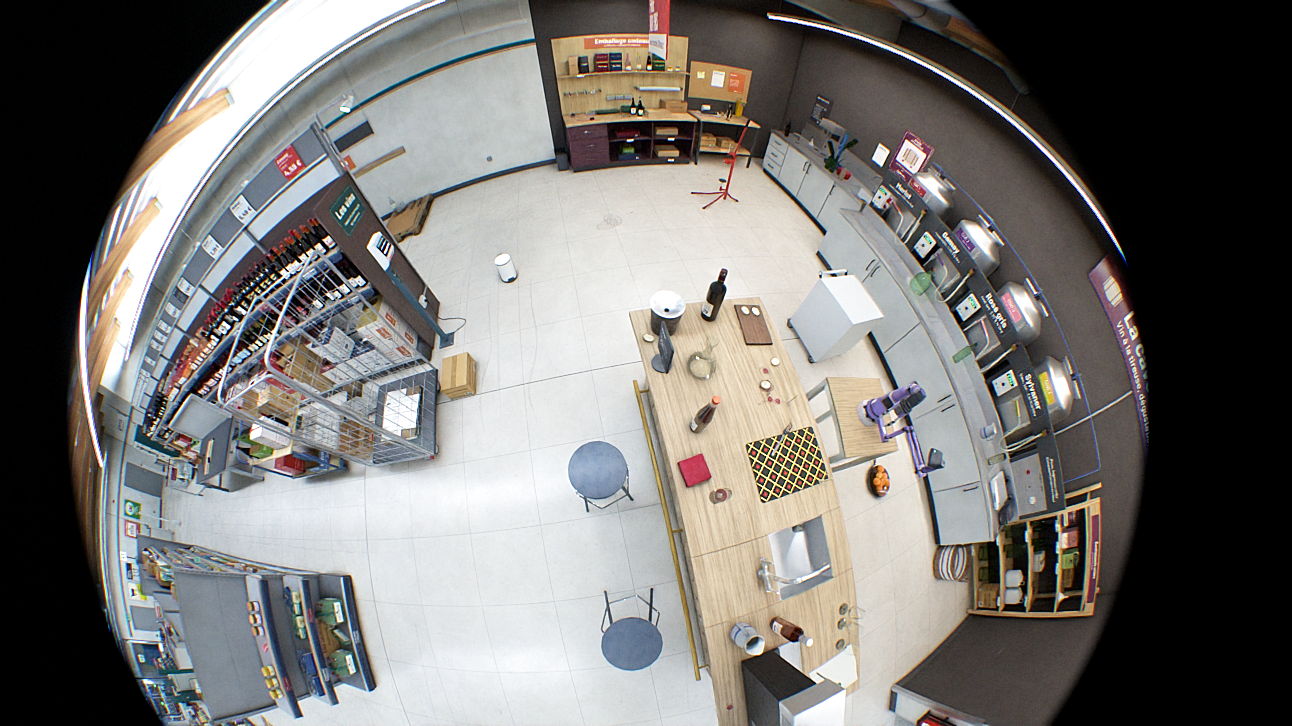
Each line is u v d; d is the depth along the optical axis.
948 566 1.498
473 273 3.120
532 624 1.923
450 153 3.312
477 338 2.782
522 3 1.189
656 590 1.983
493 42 1.718
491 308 2.903
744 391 1.445
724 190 3.269
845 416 1.353
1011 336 0.939
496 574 2.061
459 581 2.041
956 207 1.266
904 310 1.962
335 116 1.715
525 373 2.616
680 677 1.724
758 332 1.540
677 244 3.106
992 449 1.286
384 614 1.914
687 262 2.996
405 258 2.258
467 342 2.775
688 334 1.569
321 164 1.039
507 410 2.506
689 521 1.256
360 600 1.946
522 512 2.219
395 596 1.980
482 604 1.978
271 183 0.849
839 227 2.438
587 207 3.443
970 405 1.447
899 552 1.849
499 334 2.779
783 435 1.342
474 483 2.308
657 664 1.777
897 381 2.279
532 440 2.408
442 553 2.119
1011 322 0.904
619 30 1.830
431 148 3.094
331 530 2.176
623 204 3.436
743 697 0.940
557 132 3.474
